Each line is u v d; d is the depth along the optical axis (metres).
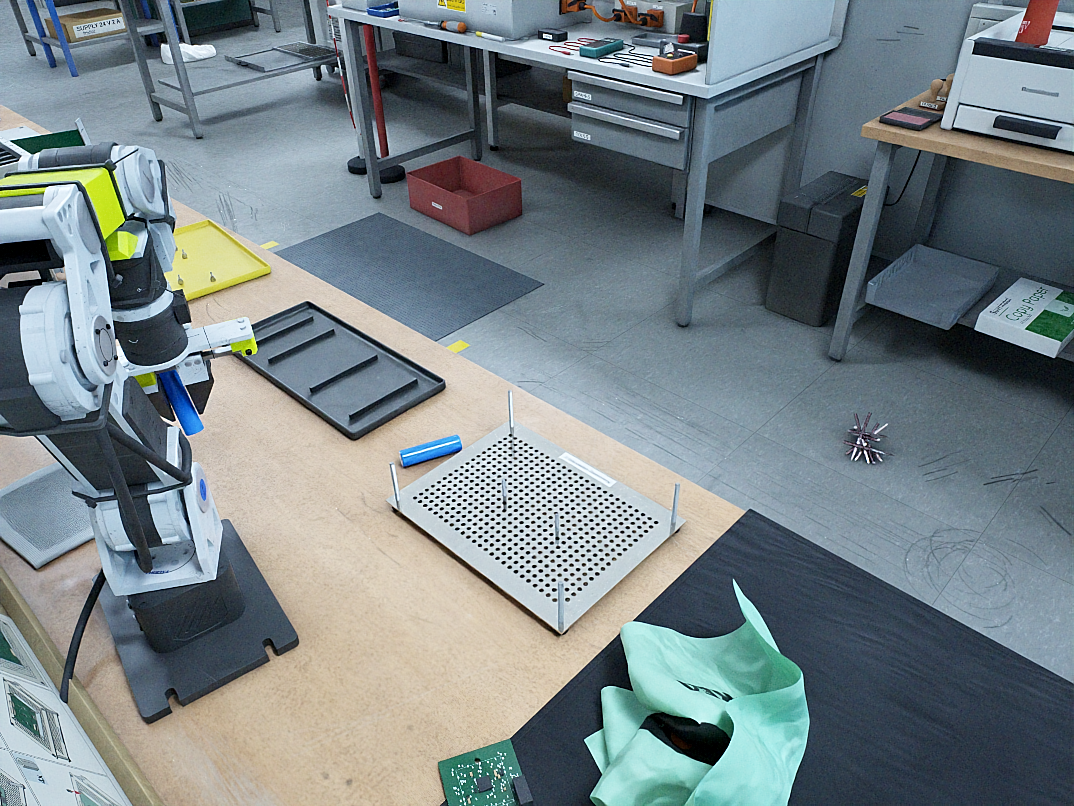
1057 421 2.271
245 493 0.839
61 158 0.587
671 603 0.710
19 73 5.622
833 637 0.677
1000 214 2.539
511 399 0.880
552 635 0.687
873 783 0.577
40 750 0.537
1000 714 0.617
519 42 2.647
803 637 0.678
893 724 0.613
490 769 0.589
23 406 0.449
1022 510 1.994
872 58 2.595
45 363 0.444
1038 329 2.154
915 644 0.670
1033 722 0.611
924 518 1.980
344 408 0.949
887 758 0.591
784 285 2.706
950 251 2.698
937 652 0.663
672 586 0.725
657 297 2.889
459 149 4.177
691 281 2.614
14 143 1.456
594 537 0.778
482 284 2.990
